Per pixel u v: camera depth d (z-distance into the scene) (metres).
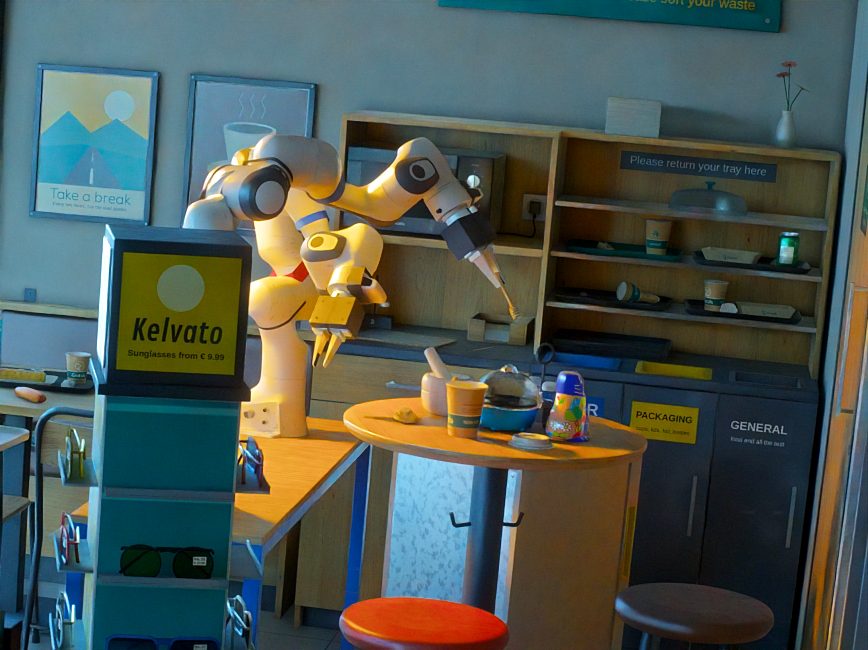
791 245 6.558
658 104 6.598
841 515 5.029
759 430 6.345
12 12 7.299
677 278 6.883
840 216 6.509
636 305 6.653
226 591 2.782
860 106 6.013
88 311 7.320
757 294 6.829
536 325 6.637
